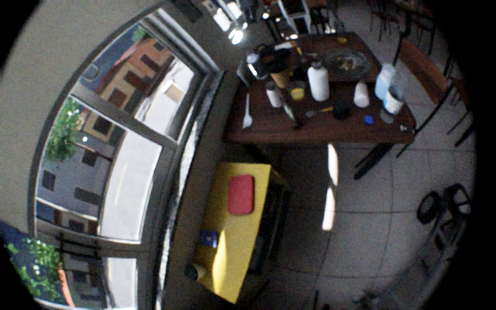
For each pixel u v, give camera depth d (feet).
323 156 3.309
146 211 1.399
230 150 2.556
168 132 1.798
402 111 0.715
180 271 1.526
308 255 2.521
